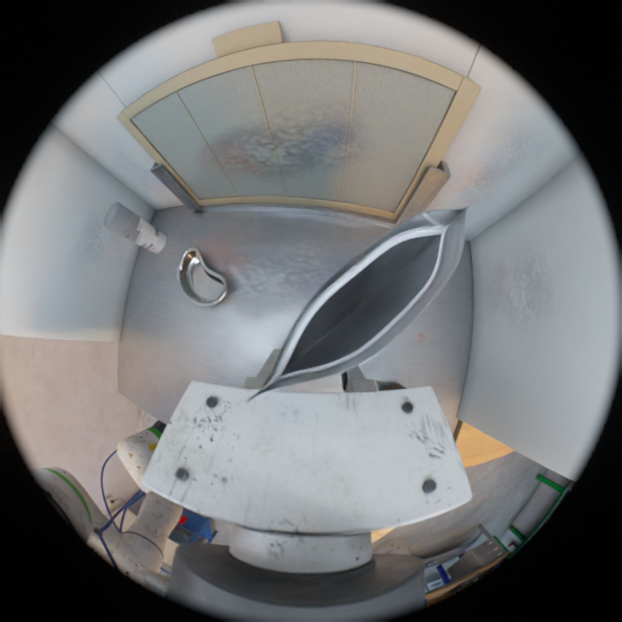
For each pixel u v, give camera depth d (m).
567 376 0.075
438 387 0.342
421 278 0.111
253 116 0.172
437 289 0.072
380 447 0.064
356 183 0.296
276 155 0.255
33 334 0.108
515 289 0.219
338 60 0.078
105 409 0.827
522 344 0.189
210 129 0.188
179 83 0.084
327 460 0.061
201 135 0.197
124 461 0.288
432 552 0.738
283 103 0.151
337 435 0.071
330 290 0.091
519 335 0.200
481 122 0.091
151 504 0.218
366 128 0.175
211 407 0.082
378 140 0.190
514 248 0.215
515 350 0.204
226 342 0.389
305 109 0.159
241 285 0.401
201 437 0.067
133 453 0.319
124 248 0.384
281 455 0.063
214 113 0.157
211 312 0.400
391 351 0.362
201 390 0.091
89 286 0.284
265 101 0.147
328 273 0.390
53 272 0.161
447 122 0.114
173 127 0.165
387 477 0.051
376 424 0.074
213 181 0.326
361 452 0.063
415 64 0.054
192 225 0.436
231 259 0.411
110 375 0.937
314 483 0.053
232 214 0.428
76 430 0.480
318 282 0.390
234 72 0.093
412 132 0.156
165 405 0.382
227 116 0.167
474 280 0.356
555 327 0.117
